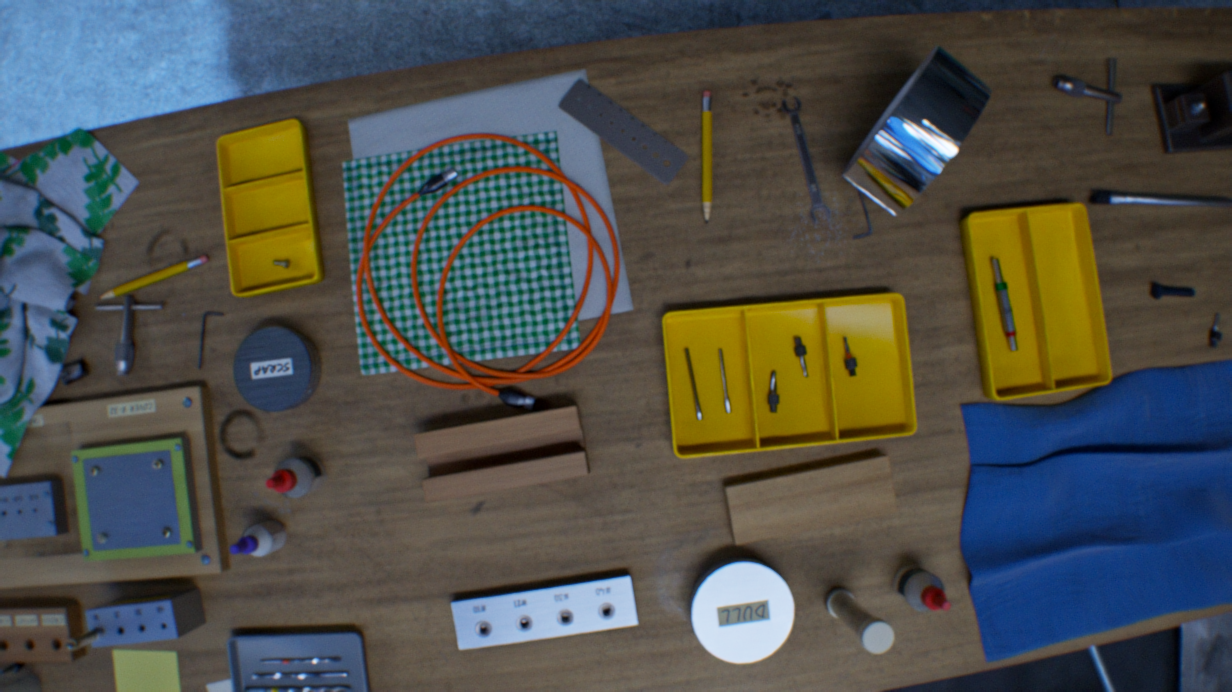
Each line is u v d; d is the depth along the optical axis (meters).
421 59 1.599
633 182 0.694
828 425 0.681
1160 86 0.688
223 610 0.674
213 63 1.600
